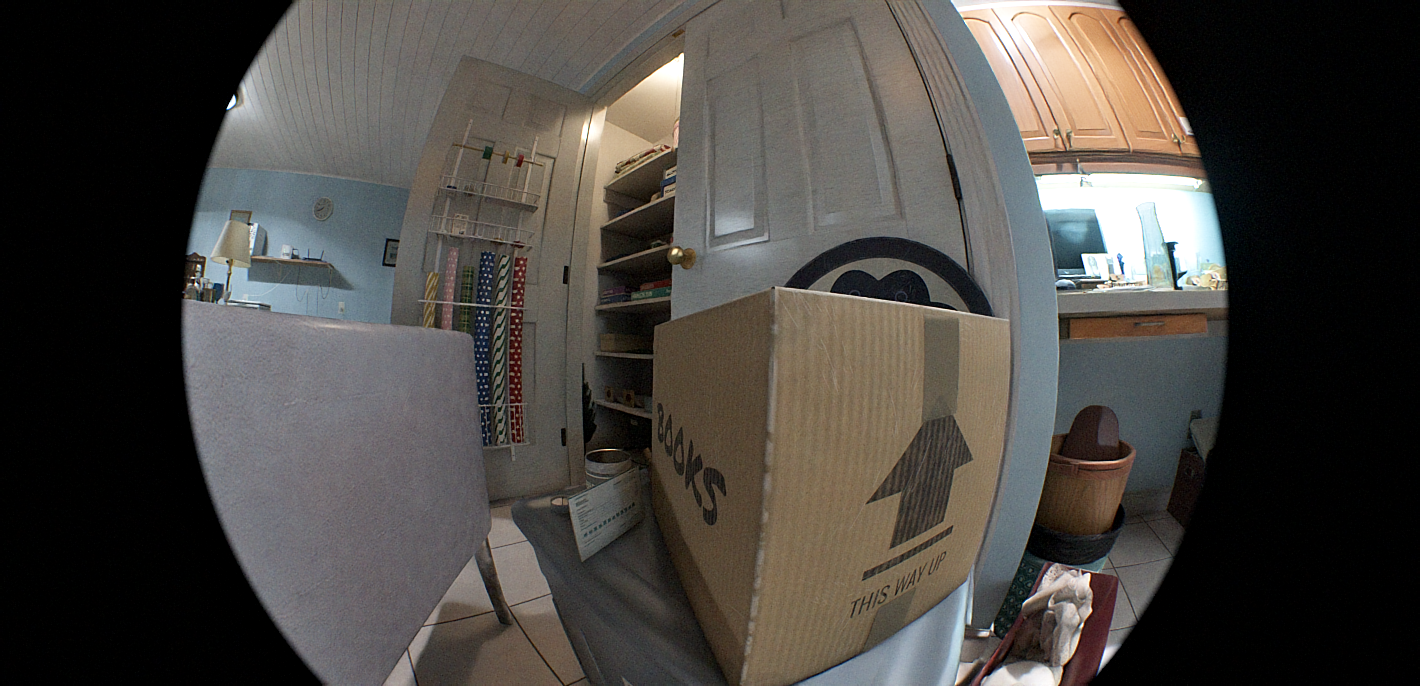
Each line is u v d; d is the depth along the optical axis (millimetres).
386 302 2350
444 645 354
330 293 1843
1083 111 449
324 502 143
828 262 652
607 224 1987
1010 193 411
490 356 1196
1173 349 359
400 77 1085
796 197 719
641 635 209
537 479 1289
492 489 1133
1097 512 263
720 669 173
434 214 1012
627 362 2207
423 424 357
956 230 490
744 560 159
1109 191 570
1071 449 443
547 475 1326
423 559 280
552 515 424
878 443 170
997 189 417
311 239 1616
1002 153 412
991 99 407
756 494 155
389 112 1333
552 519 413
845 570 163
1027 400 389
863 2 564
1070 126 509
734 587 167
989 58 661
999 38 607
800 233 711
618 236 2146
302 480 122
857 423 166
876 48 563
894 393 176
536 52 1290
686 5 1056
